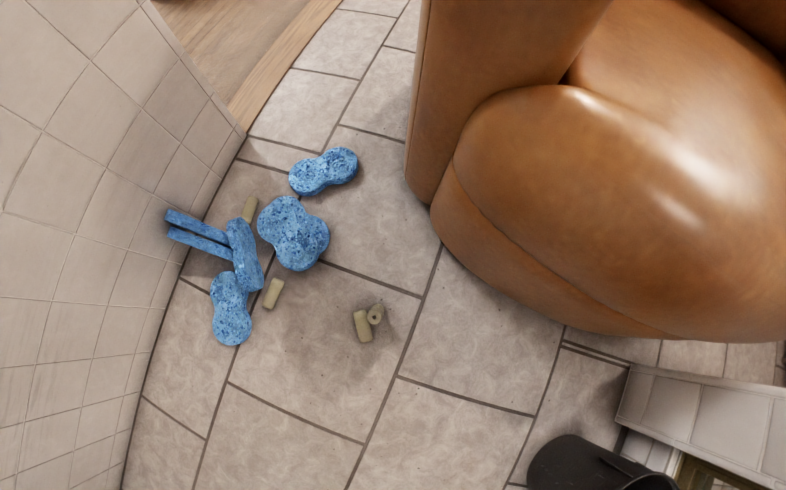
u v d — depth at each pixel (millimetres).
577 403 461
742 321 160
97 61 235
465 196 337
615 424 441
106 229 348
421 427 474
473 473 446
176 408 496
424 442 467
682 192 148
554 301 363
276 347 518
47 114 205
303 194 570
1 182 179
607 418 447
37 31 156
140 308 466
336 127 618
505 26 160
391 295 530
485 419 470
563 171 194
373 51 668
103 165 308
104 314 380
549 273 311
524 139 206
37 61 170
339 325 523
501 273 403
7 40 135
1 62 139
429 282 534
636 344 475
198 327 533
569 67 188
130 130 331
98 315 366
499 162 238
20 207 208
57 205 256
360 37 684
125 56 268
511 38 168
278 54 678
